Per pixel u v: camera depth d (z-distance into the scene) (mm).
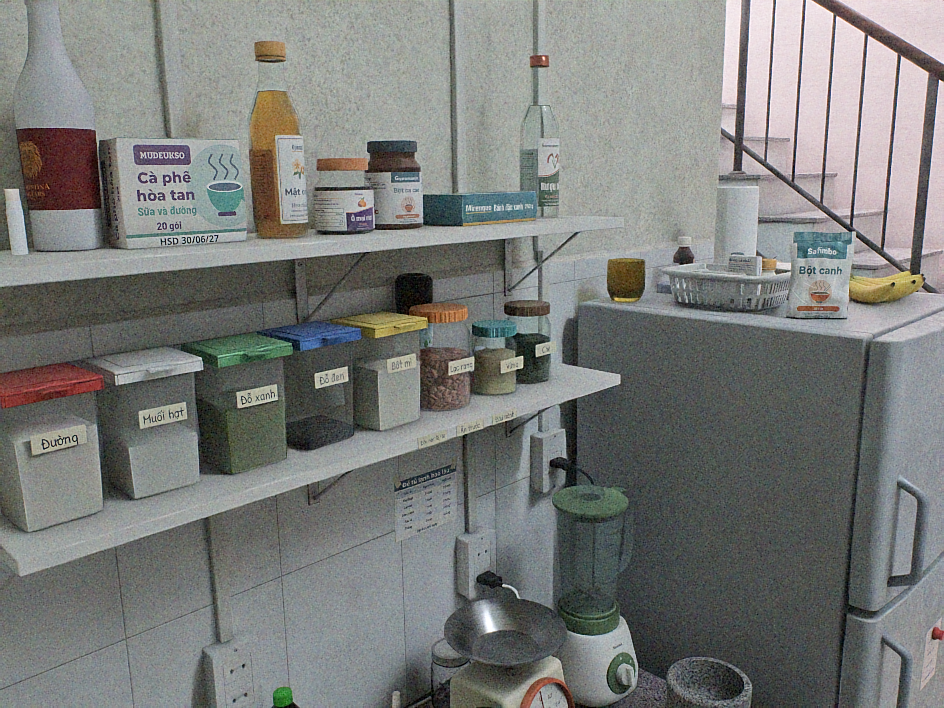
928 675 1626
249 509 1250
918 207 3164
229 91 1148
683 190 2022
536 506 1756
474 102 1483
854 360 1318
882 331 1352
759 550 1493
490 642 1419
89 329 1045
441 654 1481
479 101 1492
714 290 1561
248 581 1266
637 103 1837
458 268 1511
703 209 2102
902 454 1336
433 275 1458
